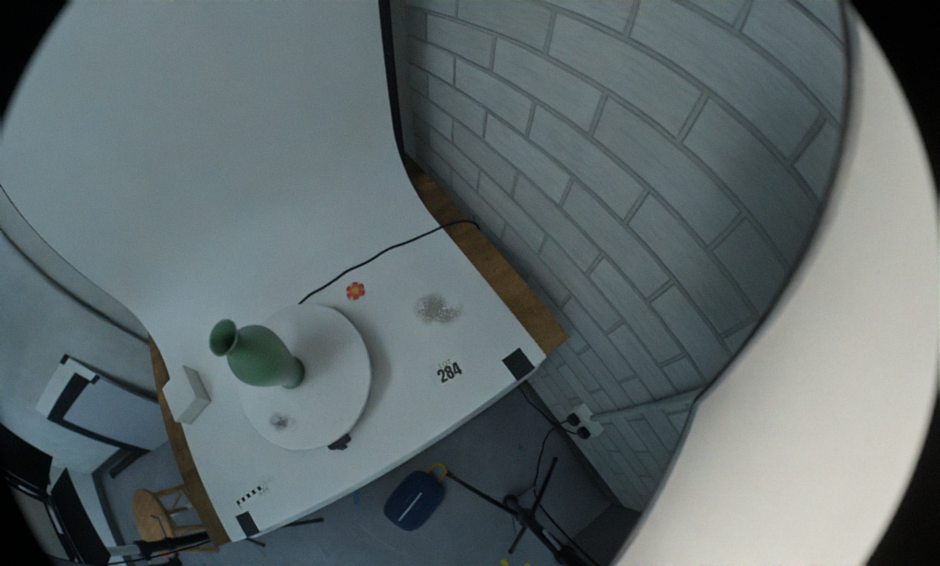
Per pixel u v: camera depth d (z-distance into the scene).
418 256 0.723
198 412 0.513
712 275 0.330
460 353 0.626
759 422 0.095
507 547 1.006
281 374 0.427
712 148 0.245
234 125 0.419
